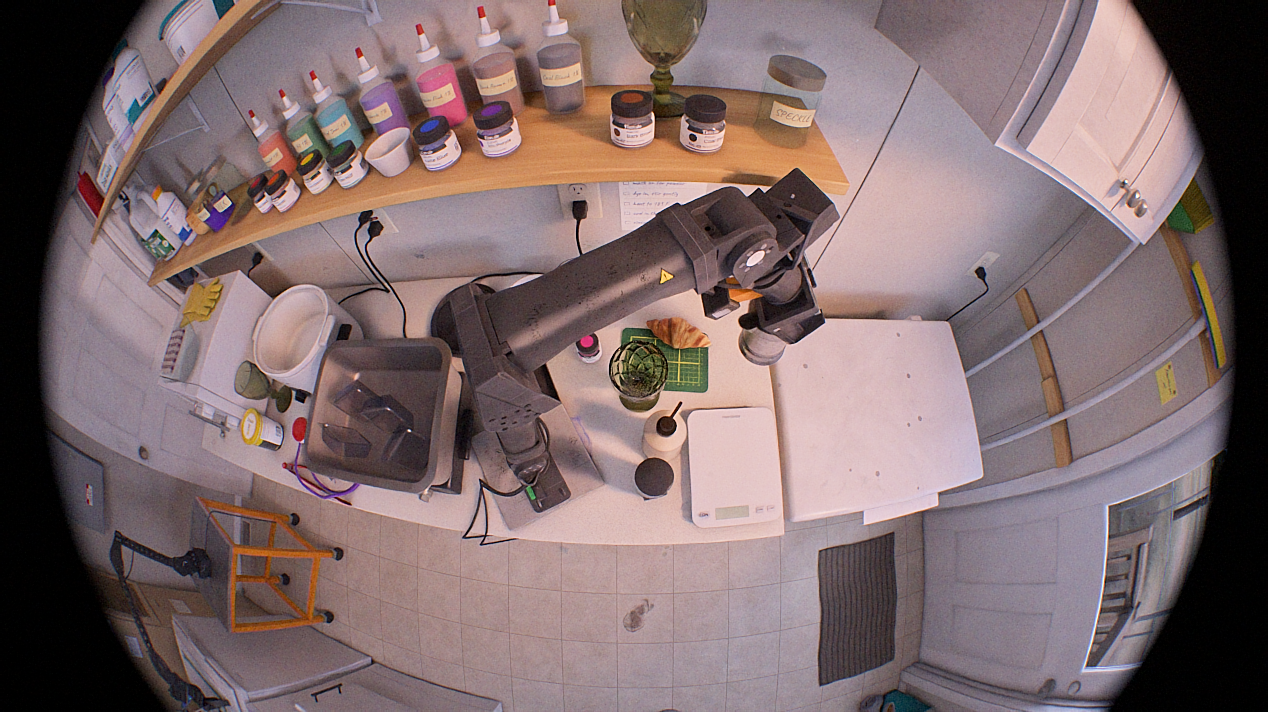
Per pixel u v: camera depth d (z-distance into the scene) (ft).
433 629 3.864
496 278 2.812
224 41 0.358
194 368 1.519
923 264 2.656
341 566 4.121
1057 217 1.718
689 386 2.417
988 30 0.476
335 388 1.950
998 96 0.570
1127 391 1.081
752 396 2.392
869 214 2.215
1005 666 1.577
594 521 2.069
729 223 0.930
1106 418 1.326
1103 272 1.321
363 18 0.938
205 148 1.098
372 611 3.856
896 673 3.286
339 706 1.761
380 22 0.992
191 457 2.962
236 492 3.954
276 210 1.288
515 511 2.053
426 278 2.926
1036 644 1.301
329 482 2.084
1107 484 1.226
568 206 2.260
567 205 2.252
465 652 3.749
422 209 2.188
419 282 2.821
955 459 2.262
